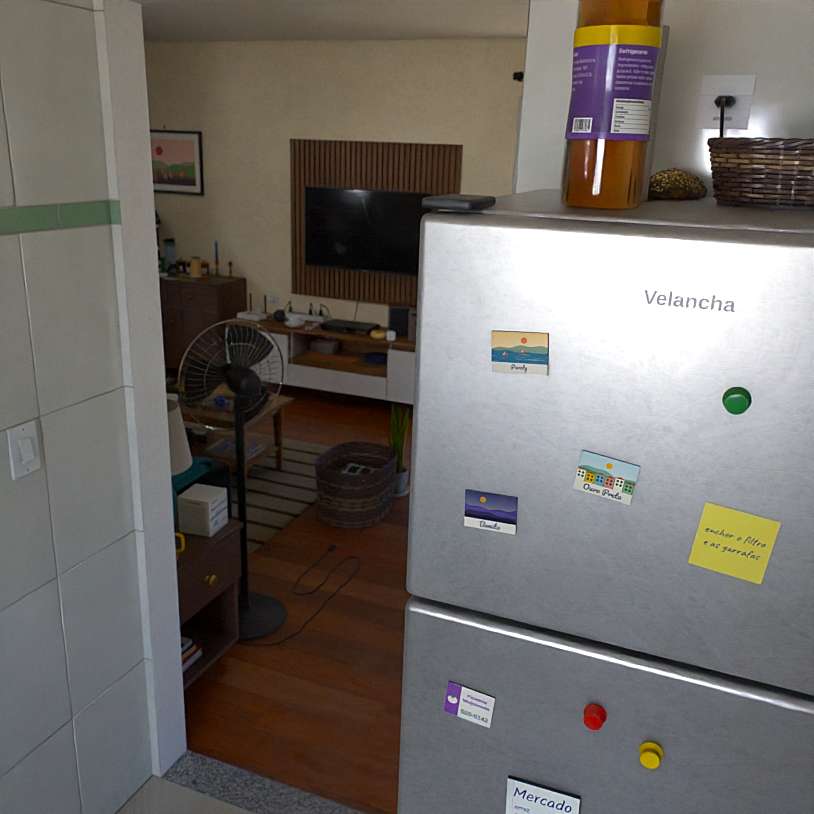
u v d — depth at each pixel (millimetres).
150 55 5981
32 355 1771
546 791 1051
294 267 5978
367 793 2384
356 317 5926
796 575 861
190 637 2857
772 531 857
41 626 1916
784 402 819
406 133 5407
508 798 1078
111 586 2125
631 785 1009
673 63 1387
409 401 5480
